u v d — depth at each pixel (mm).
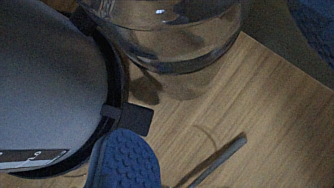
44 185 256
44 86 145
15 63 123
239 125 241
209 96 249
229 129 242
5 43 118
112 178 72
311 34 63
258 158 234
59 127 172
